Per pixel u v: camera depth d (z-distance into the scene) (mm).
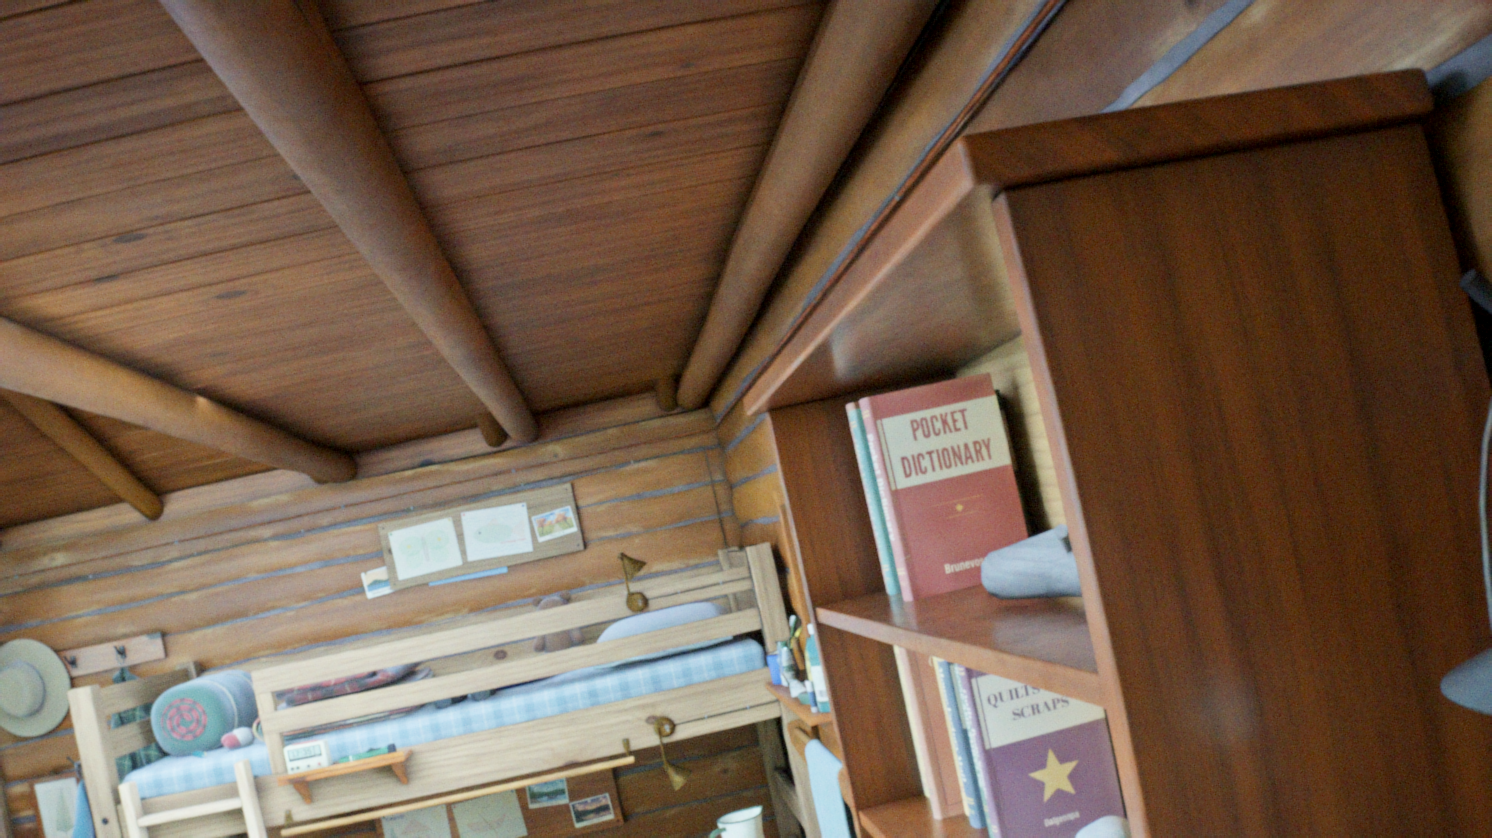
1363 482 532
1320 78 645
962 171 516
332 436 3697
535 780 3077
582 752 3151
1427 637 528
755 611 3229
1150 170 535
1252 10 701
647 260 2352
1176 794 510
